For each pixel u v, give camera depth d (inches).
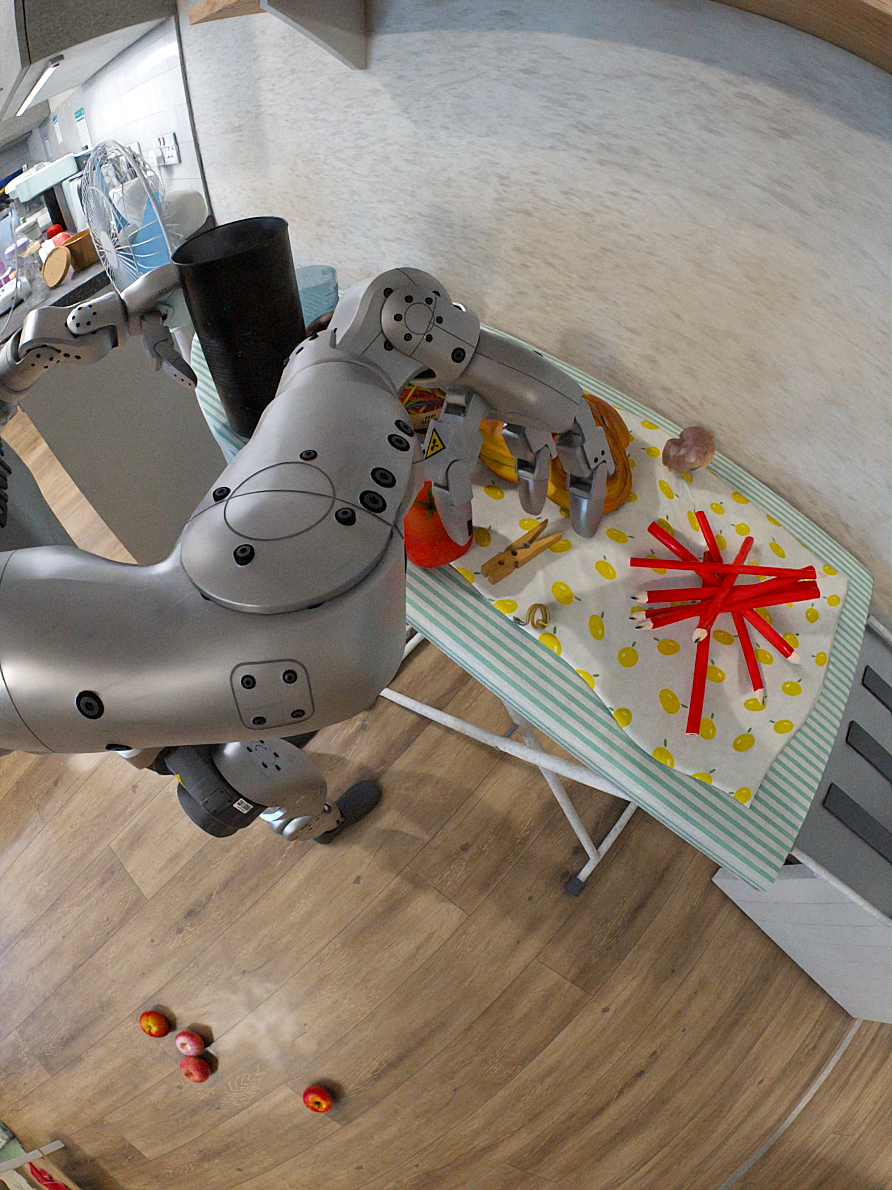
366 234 24.76
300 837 30.15
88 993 28.54
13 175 46.07
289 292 13.74
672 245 14.72
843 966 23.68
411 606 14.49
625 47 8.98
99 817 39.55
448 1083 27.95
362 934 36.18
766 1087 22.61
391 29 12.45
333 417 5.94
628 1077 27.04
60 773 41.39
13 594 3.84
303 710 4.59
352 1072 28.30
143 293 13.81
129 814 40.19
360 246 25.84
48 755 42.24
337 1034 30.55
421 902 37.96
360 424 5.92
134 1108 21.03
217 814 17.39
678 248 14.65
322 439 5.56
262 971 33.45
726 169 10.84
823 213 9.47
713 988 31.42
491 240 20.16
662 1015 30.61
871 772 12.17
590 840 37.23
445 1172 21.20
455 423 11.02
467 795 43.22
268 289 12.86
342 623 4.48
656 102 10.33
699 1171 16.87
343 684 4.69
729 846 10.69
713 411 18.81
